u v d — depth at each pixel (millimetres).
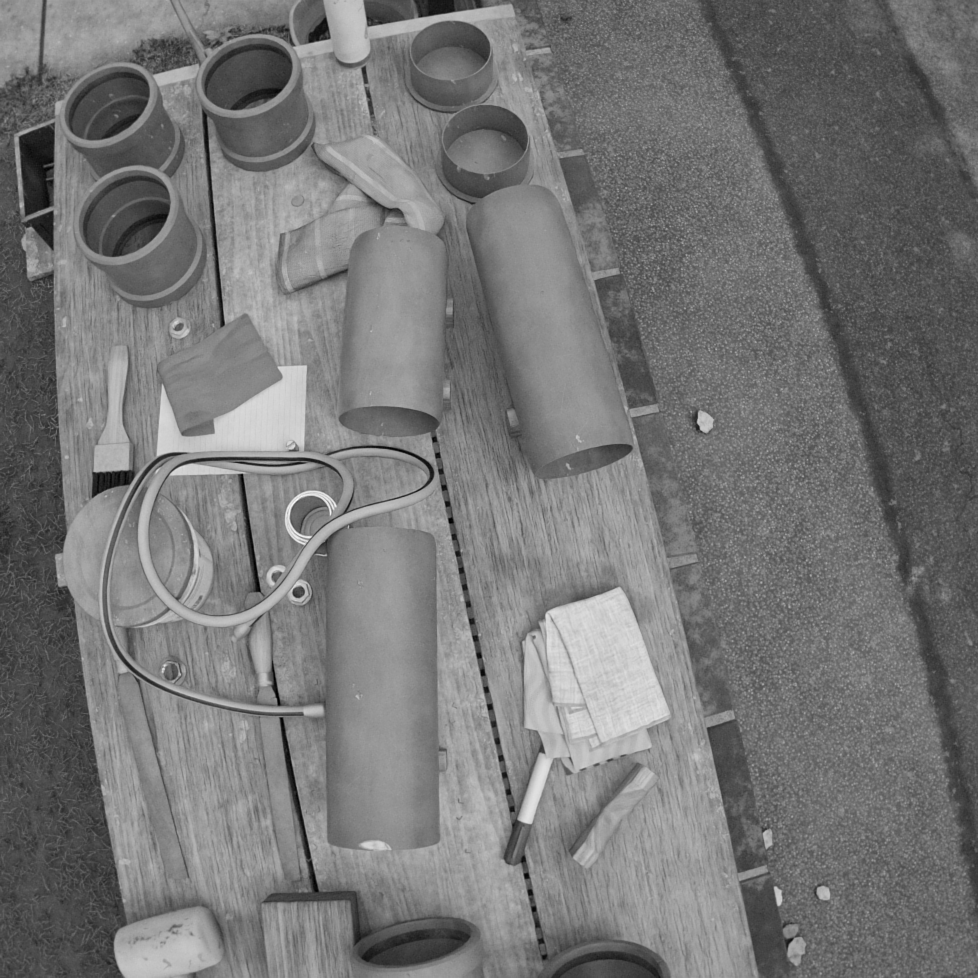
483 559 943
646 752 894
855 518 1757
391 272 879
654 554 947
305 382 989
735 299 1874
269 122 976
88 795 1594
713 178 1952
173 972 774
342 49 1061
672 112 1997
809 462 1785
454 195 1049
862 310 1876
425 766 783
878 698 1664
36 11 2077
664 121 1989
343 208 1024
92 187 917
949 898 1560
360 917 846
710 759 893
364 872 858
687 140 1977
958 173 1981
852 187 1958
